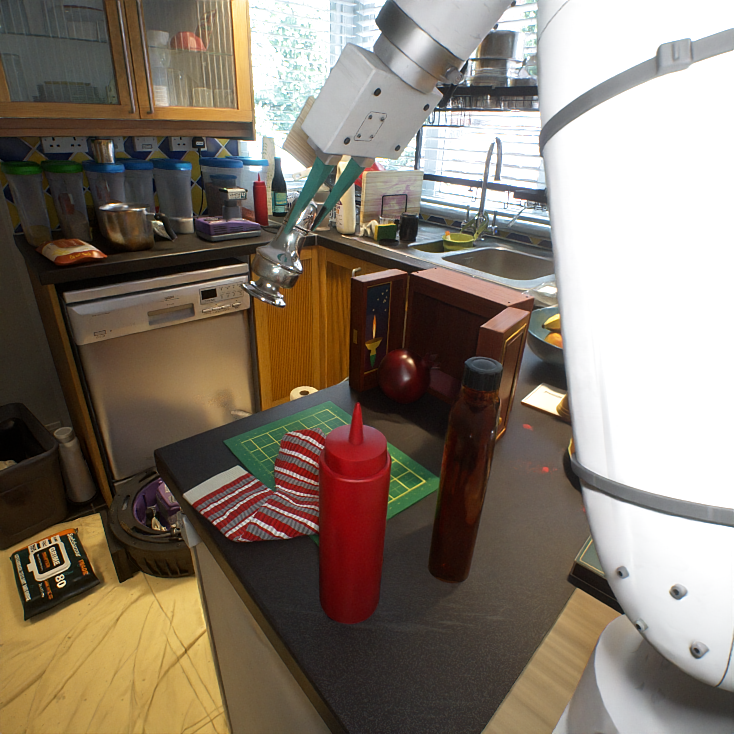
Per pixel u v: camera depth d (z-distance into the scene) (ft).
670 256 0.386
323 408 2.336
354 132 1.262
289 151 6.937
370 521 1.159
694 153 0.361
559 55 0.450
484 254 5.745
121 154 6.015
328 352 6.679
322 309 6.474
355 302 2.304
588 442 0.508
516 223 6.104
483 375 1.232
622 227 0.415
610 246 0.430
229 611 2.064
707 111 0.350
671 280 0.389
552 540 1.633
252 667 2.025
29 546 4.840
